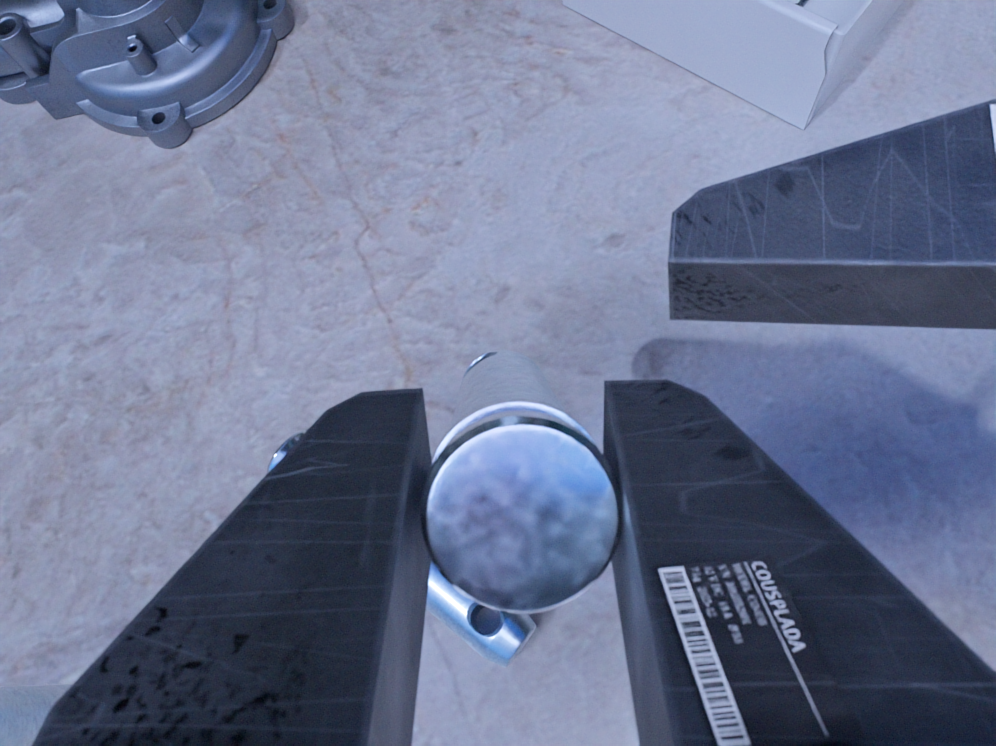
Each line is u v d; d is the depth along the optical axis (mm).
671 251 142
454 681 327
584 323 375
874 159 140
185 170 432
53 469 380
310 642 89
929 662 82
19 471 382
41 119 456
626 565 108
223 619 92
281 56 452
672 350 365
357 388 377
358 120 431
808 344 359
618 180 399
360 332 387
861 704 78
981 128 138
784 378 355
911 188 136
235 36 426
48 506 374
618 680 320
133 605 353
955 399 343
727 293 150
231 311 399
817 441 344
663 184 396
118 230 424
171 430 380
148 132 424
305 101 439
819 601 89
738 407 353
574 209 397
